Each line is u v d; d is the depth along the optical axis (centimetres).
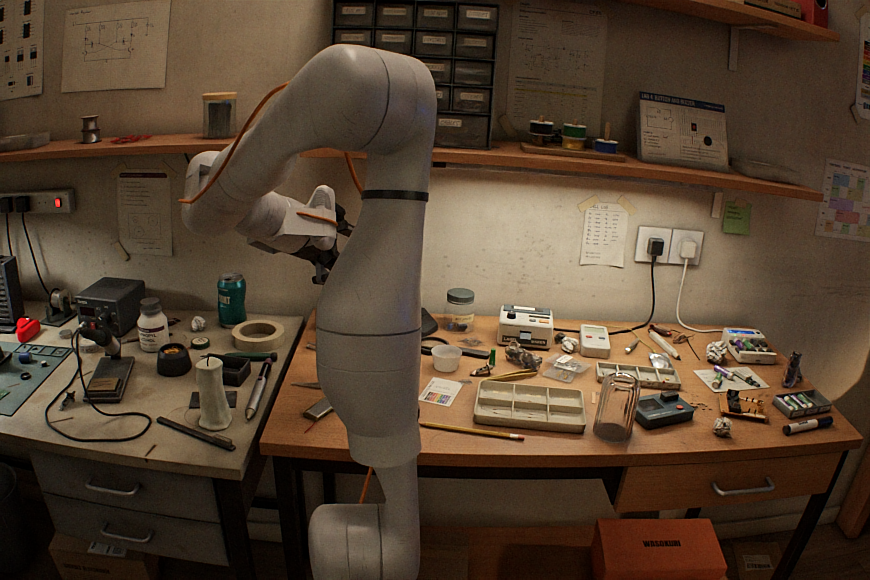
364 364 51.2
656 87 128.7
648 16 122.7
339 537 54.6
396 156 53.6
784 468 98.6
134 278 143.4
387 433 52.7
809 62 124.9
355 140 49.2
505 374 117.1
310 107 48.8
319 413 101.2
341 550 54.0
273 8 121.6
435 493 167.0
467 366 121.7
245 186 63.4
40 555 147.3
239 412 104.4
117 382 105.1
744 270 144.7
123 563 138.1
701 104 122.1
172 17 121.1
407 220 52.7
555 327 141.5
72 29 119.9
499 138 133.1
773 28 106.8
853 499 169.9
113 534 93.7
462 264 143.4
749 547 170.8
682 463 96.4
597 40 125.0
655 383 115.6
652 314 144.6
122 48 122.8
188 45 123.7
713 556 133.6
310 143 50.5
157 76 125.7
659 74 127.6
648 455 95.5
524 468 98.1
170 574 152.9
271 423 98.6
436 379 116.0
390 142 51.4
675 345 135.0
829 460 98.7
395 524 54.9
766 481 98.7
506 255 142.8
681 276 145.1
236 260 142.3
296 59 126.0
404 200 52.9
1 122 127.1
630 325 144.7
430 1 106.4
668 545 138.7
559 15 123.0
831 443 96.7
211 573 156.2
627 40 124.9
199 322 132.5
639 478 97.6
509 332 129.4
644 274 144.8
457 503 168.4
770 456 96.9
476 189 137.2
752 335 133.4
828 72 125.5
